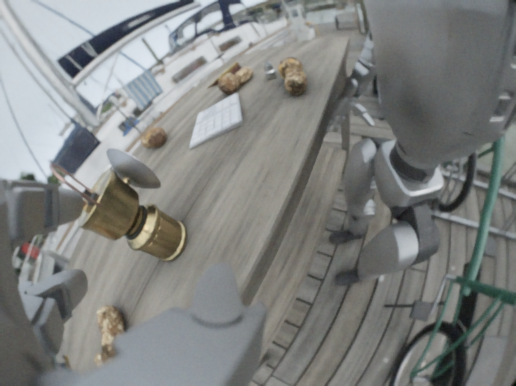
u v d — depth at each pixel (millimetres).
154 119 1858
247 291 151
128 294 189
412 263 211
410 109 127
